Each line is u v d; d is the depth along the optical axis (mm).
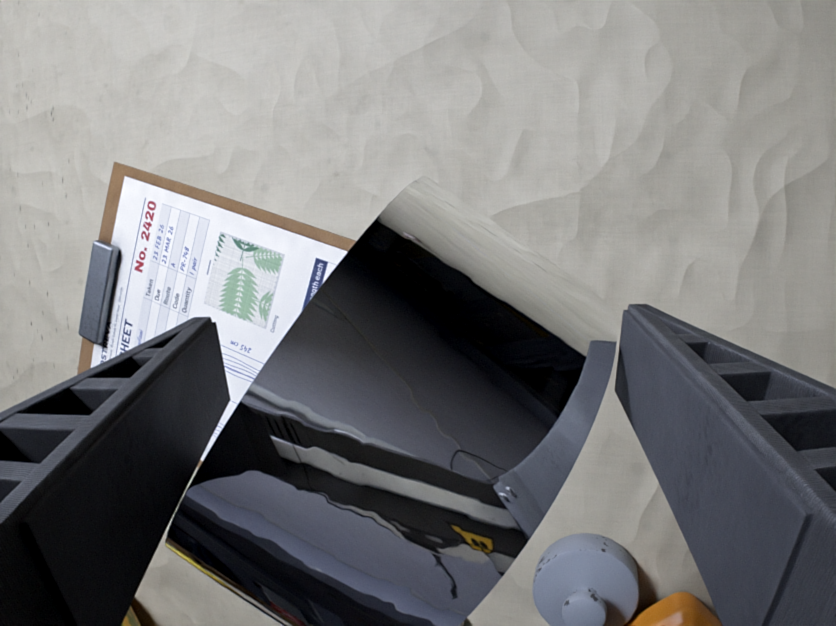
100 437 73
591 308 120
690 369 83
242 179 451
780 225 343
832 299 337
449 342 99
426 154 406
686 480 82
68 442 69
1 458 75
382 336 96
